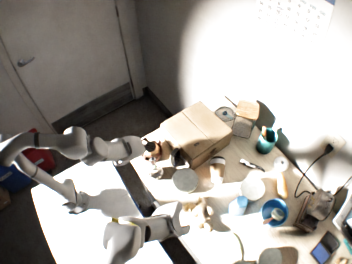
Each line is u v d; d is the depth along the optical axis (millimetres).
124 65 1998
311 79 684
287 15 624
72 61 1634
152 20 1496
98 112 2203
